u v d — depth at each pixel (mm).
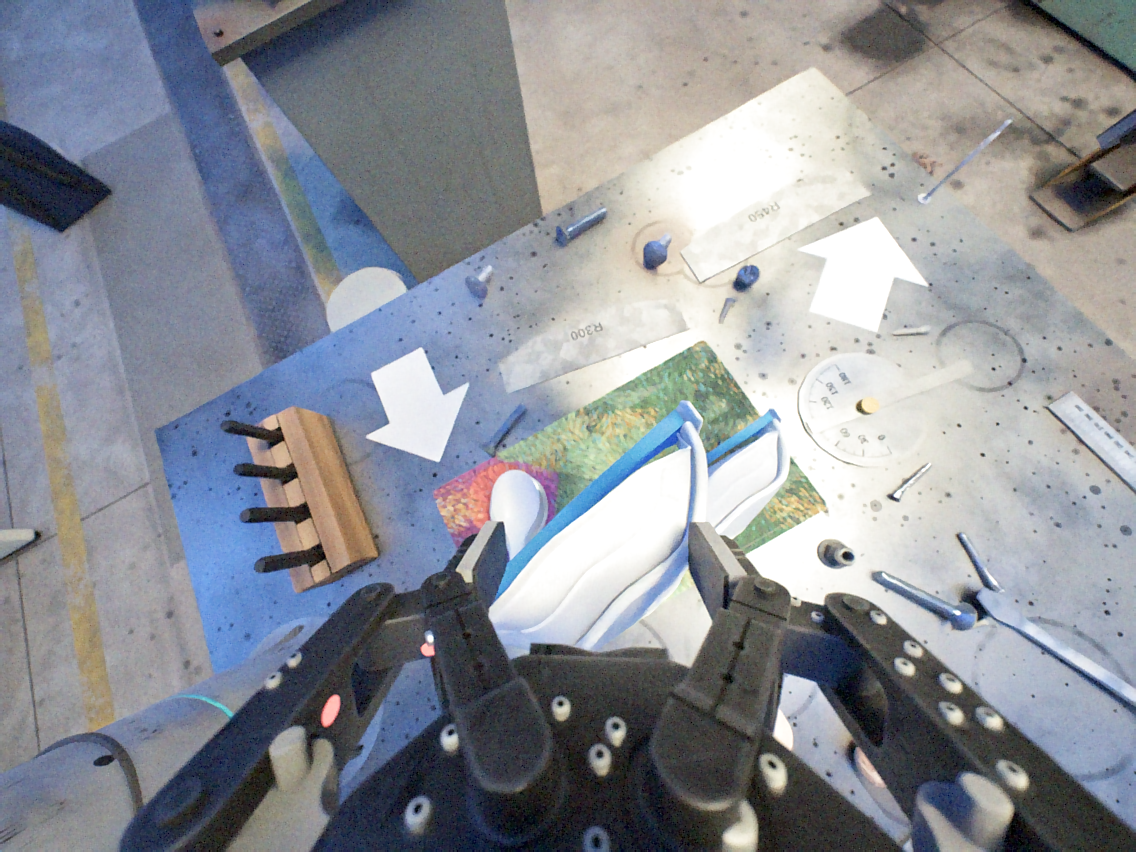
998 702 303
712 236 424
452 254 1217
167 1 2055
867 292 390
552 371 408
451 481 393
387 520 393
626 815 51
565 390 403
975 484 340
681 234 431
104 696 1231
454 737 61
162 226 1681
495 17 741
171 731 225
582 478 378
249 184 1680
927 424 353
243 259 1585
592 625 150
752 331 395
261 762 60
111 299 1617
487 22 742
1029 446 342
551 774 53
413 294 453
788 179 432
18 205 1601
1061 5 1365
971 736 58
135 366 1522
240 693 269
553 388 406
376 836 50
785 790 53
